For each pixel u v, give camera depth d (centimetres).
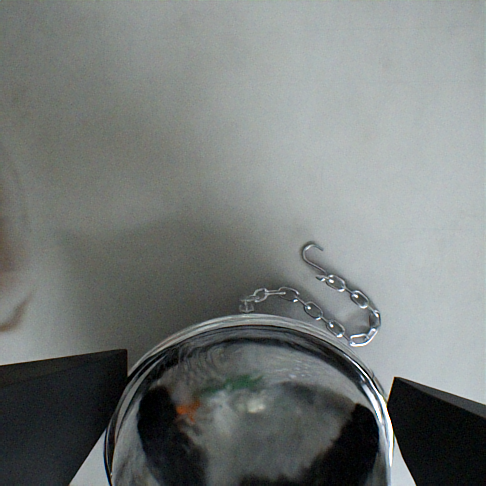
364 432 8.1
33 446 5.8
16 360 13.2
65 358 7.5
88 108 12.2
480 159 12.7
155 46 12.0
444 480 6.7
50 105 12.2
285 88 12.3
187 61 12.1
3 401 5.1
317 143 12.5
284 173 12.6
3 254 12.8
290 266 13.0
